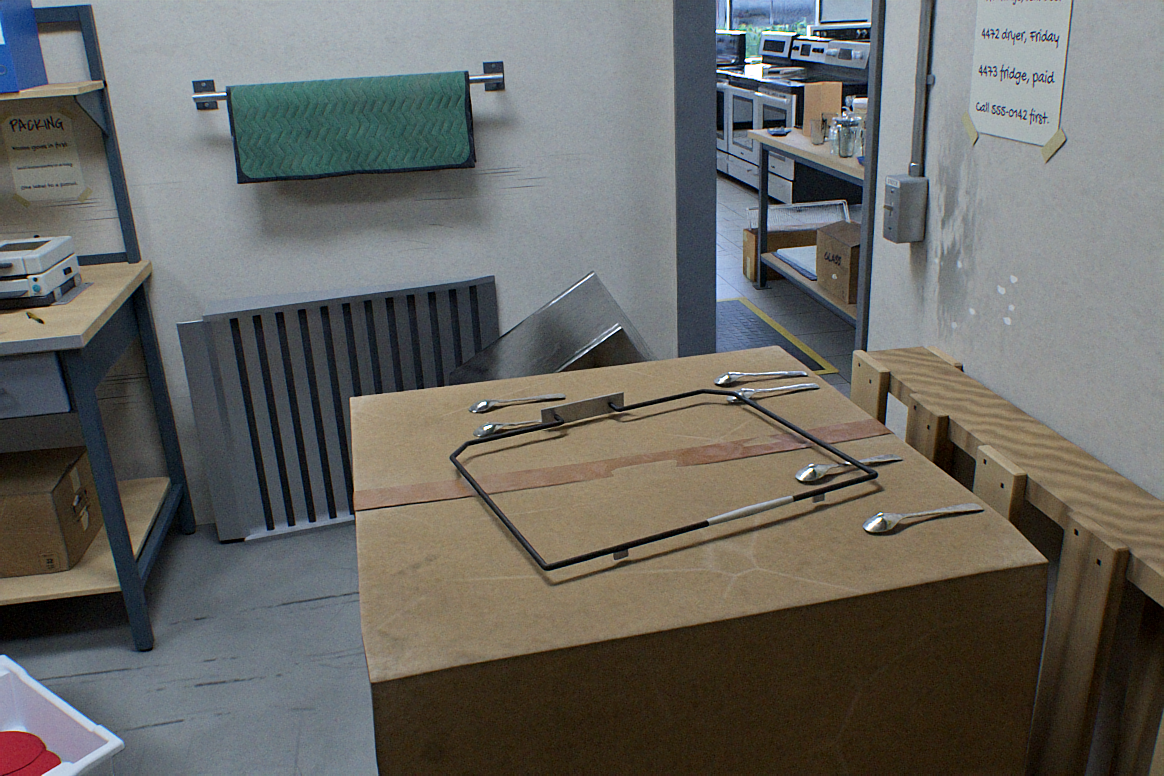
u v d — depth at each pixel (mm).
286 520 3239
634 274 3295
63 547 2644
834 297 4745
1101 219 1207
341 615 2798
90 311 2492
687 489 1149
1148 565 1007
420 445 1296
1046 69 1276
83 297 2623
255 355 3034
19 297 2533
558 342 2435
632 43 3038
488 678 869
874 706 981
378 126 2867
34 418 3117
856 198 7564
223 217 3008
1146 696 1183
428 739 877
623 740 925
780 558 1000
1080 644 1102
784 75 8122
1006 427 1330
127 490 3126
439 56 2955
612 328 2282
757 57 10454
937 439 1384
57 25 2750
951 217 1551
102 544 2808
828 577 961
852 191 7539
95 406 2430
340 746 2297
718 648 913
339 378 3142
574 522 1089
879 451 1213
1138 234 1147
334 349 3106
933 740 1016
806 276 5090
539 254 3216
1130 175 1149
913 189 1605
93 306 2534
